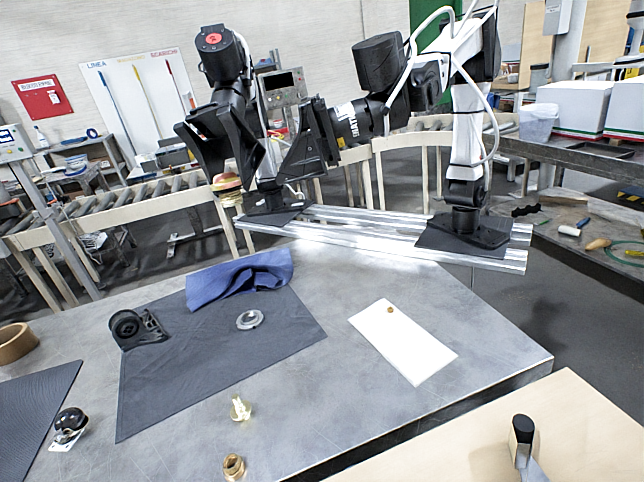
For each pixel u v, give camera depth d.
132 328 0.730
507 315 1.758
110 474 0.499
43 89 4.003
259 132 0.891
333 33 4.751
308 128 0.456
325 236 1.000
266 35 4.506
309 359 0.627
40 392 0.663
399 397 0.531
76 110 4.190
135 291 0.941
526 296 1.854
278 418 0.533
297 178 0.494
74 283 2.857
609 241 1.694
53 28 3.827
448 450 0.452
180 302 0.856
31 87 3.961
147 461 0.507
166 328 0.774
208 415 0.559
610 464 0.408
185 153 2.689
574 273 1.951
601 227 1.891
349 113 0.463
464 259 0.791
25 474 0.518
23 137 1.714
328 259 0.921
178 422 0.557
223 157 0.584
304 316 0.732
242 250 2.877
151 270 2.832
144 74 4.252
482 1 5.228
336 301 0.760
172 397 0.601
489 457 0.436
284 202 1.168
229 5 4.250
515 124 2.403
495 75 0.658
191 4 4.128
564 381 0.509
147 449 0.524
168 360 0.683
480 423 0.476
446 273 0.783
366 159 2.494
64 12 3.802
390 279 0.798
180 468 0.490
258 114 0.834
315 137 0.452
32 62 3.886
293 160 0.485
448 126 2.559
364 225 1.055
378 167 2.516
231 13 4.290
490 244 0.756
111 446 0.539
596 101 1.720
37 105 4.044
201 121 0.508
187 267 2.775
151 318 0.817
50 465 0.527
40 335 0.833
